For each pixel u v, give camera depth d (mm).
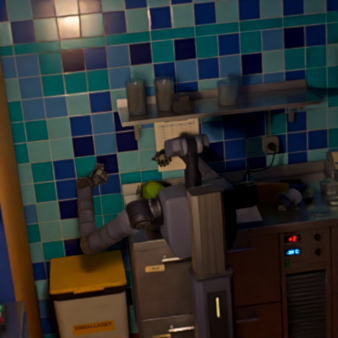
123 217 3310
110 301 3918
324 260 3790
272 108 3838
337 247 3776
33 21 3837
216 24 3951
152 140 4103
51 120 4004
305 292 3842
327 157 4176
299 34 4019
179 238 3265
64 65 3923
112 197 4176
